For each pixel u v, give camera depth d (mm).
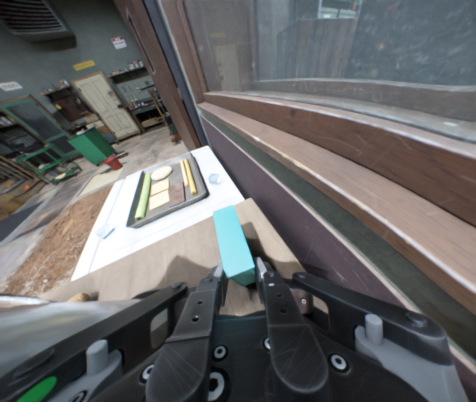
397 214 60
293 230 181
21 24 2337
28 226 1838
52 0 2382
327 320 59
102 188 2245
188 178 427
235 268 93
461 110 117
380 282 80
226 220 124
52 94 3196
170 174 490
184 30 310
